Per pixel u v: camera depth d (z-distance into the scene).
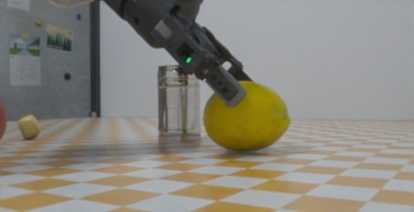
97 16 1.484
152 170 0.330
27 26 1.835
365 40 1.008
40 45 1.888
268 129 0.409
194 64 0.394
